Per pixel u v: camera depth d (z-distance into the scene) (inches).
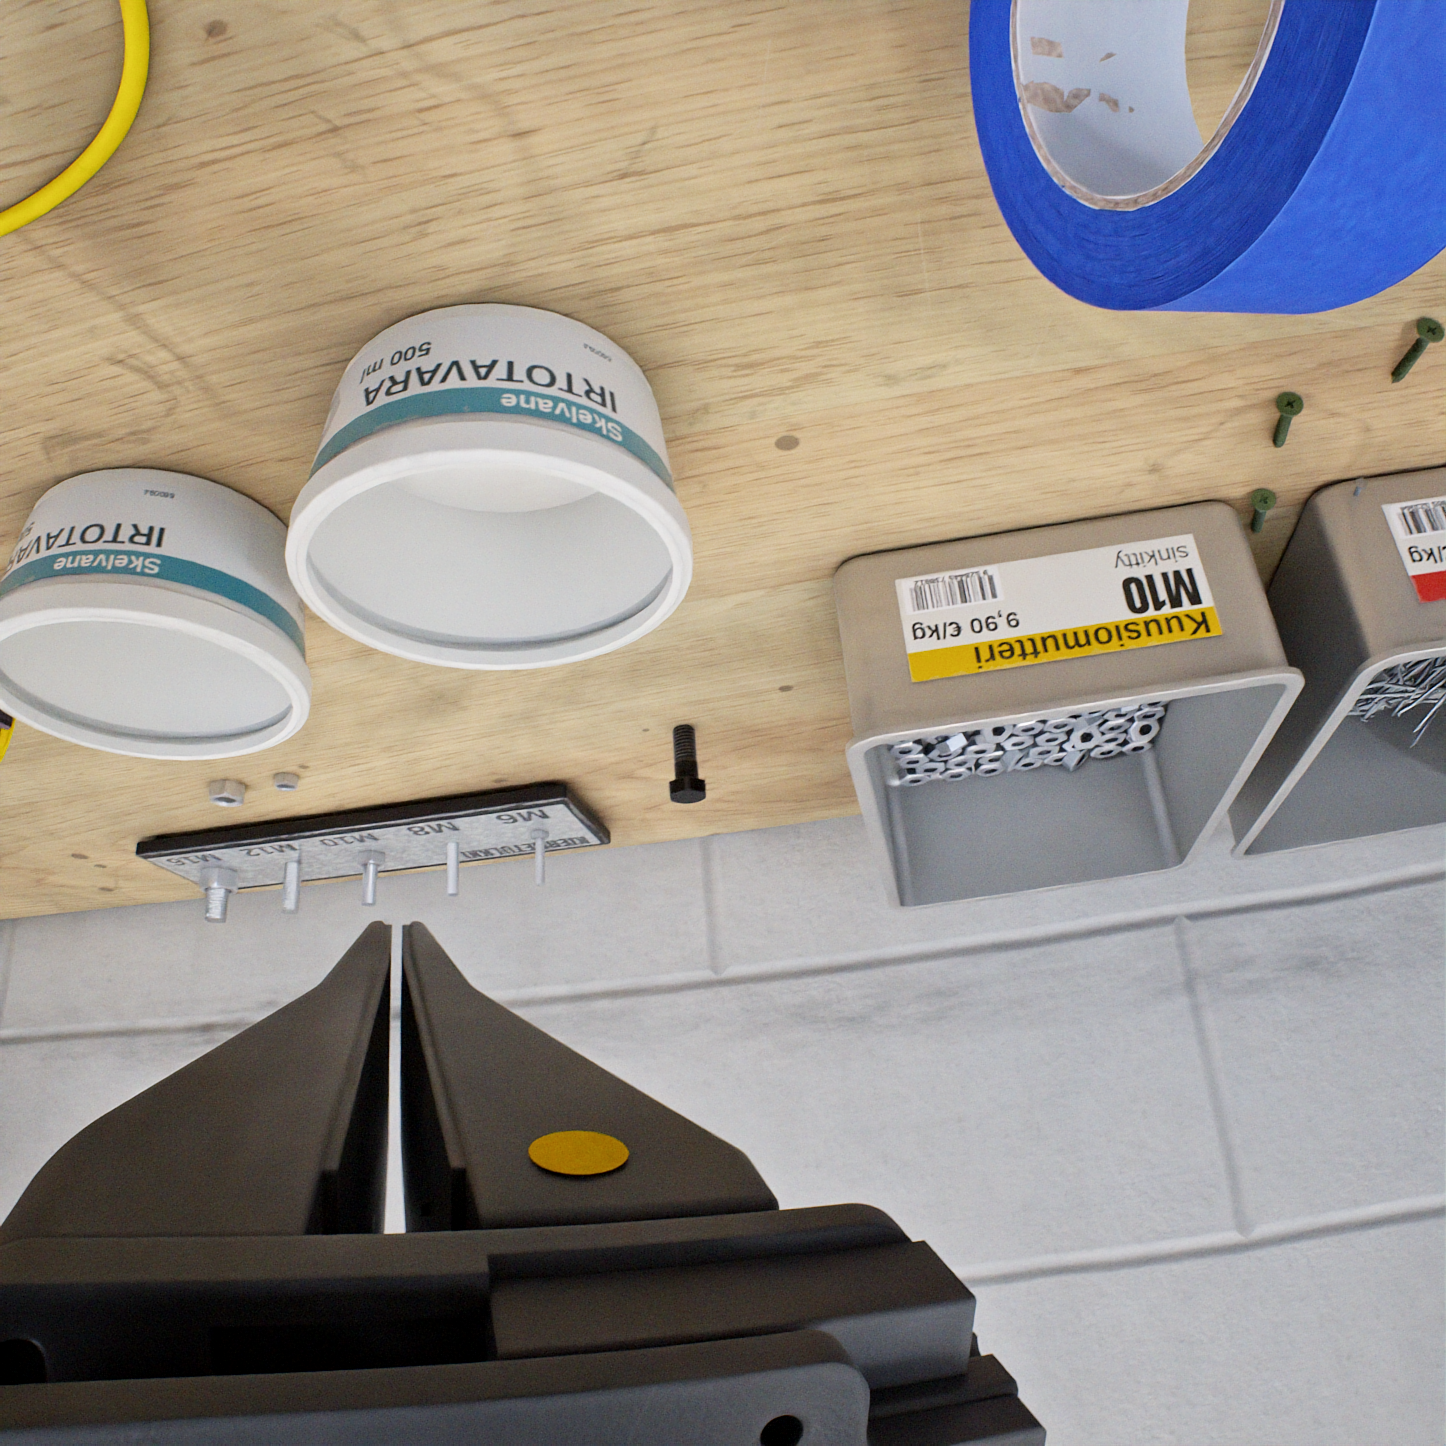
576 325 12.71
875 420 14.93
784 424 14.88
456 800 25.60
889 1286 2.56
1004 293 12.91
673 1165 3.04
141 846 26.80
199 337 12.38
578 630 15.25
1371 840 26.55
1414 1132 23.50
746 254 12.13
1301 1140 23.99
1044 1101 25.61
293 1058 3.56
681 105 10.30
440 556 15.37
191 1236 2.40
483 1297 2.41
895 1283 2.57
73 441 13.72
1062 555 17.07
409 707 21.61
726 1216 2.77
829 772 26.39
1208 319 13.44
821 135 10.74
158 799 24.91
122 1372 2.18
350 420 11.87
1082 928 27.17
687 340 13.30
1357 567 16.09
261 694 17.16
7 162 9.89
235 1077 3.35
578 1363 2.11
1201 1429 21.86
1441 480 16.35
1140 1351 22.81
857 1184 25.63
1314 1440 21.30
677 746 23.06
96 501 13.87
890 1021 27.15
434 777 24.86
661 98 10.21
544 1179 2.90
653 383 13.95
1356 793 24.36
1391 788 24.23
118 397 13.10
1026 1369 23.13
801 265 12.33
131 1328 2.18
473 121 10.24
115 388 12.95
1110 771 25.80
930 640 16.89
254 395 13.39
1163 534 16.91
